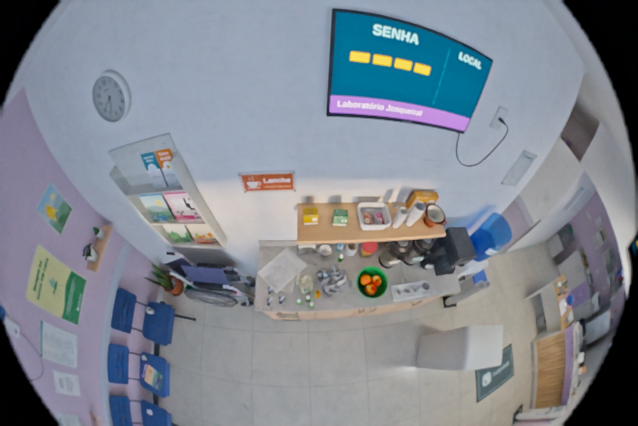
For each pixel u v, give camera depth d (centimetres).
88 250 90.3
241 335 183.5
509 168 86.0
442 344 130.8
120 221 121.5
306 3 36.9
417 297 125.3
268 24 41.8
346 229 101.9
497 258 230.1
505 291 196.1
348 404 140.6
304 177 96.2
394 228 102.4
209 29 39.6
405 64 47.2
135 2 20.0
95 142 60.6
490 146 75.3
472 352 95.4
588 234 110.9
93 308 87.4
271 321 195.0
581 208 135.4
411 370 157.4
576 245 149.0
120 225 126.5
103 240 106.7
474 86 47.8
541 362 88.8
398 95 56.5
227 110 65.4
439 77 48.6
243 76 55.5
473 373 138.2
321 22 42.2
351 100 59.2
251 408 134.8
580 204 120.6
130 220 120.7
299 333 188.3
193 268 140.6
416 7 33.8
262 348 176.8
